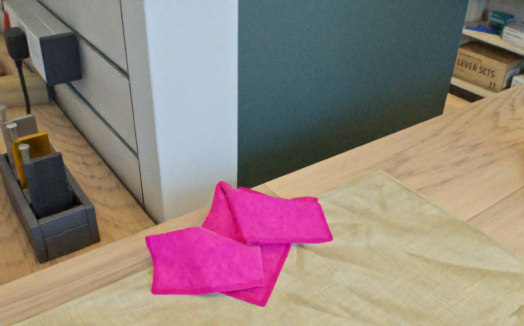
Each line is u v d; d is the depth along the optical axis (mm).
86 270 437
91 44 642
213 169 582
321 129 792
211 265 413
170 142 528
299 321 397
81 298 409
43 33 630
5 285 417
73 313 395
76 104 753
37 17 688
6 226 573
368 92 822
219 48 513
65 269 437
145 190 598
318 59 719
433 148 640
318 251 467
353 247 473
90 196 628
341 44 733
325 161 604
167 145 528
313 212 493
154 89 489
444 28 868
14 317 389
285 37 664
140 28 468
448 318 405
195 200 587
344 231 493
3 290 412
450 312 410
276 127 729
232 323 393
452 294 427
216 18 495
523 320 403
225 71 530
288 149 767
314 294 422
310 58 708
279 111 719
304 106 745
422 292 428
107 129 655
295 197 539
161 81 490
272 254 457
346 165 598
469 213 526
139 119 543
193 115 531
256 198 465
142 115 532
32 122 585
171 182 554
